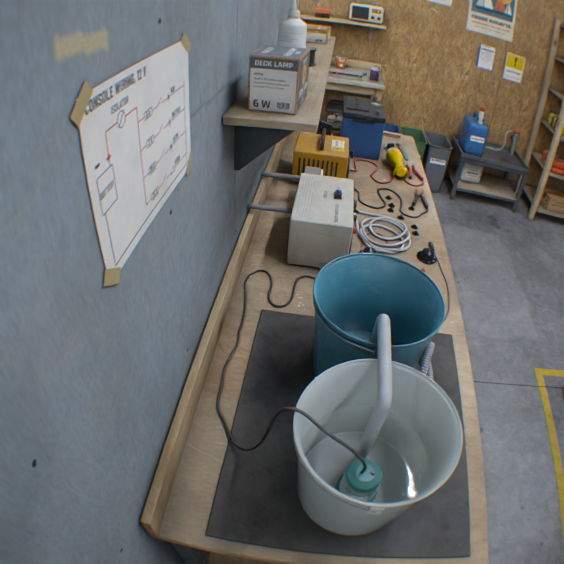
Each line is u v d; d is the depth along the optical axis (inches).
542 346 87.16
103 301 17.66
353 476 25.23
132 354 21.62
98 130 14.62
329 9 115.41
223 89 31.07
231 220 42.12
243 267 47.08
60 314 14.23
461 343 40.01
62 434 14.75
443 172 131.67
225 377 36.26
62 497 14.57
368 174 65.29
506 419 72.87
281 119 31.89
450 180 145.61
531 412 73.74
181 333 30.31
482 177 139.42
